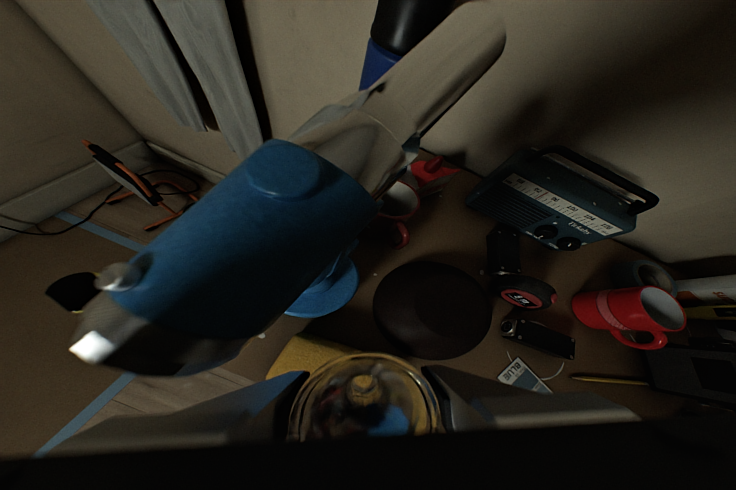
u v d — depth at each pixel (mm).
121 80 712
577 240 388
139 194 868
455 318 289
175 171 1119
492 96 372
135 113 859
